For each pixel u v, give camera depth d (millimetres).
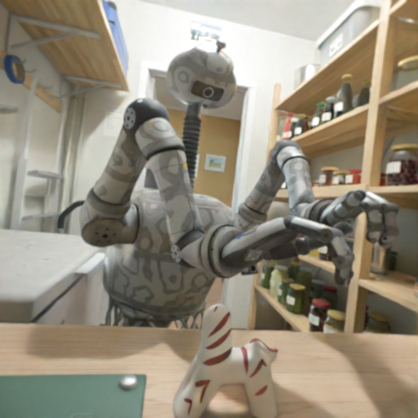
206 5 1956
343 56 1252
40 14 1149
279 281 1756
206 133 4353
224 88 590
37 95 1440
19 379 213
